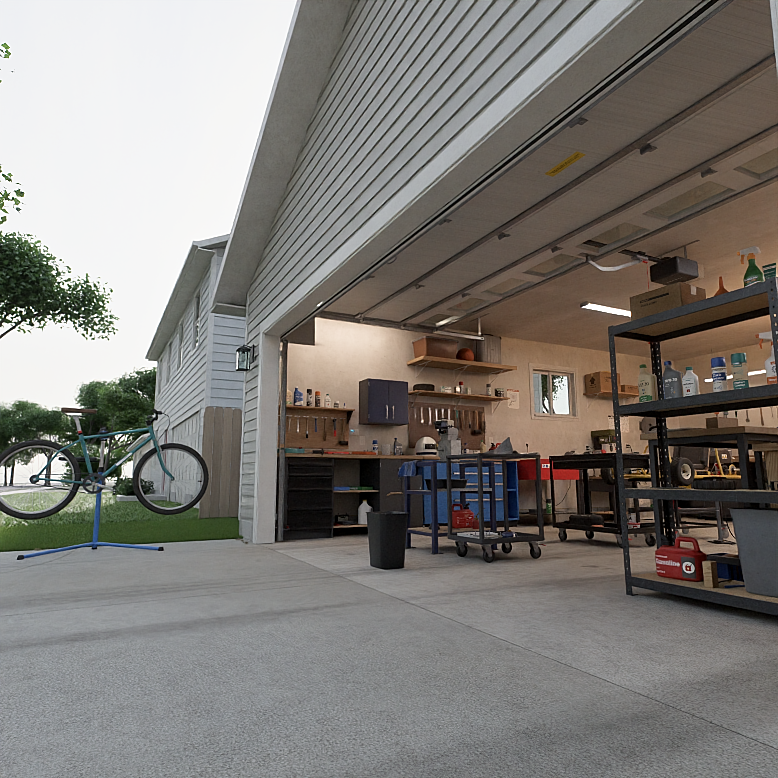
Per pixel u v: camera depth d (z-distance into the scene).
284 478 5.811
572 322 7.454
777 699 1.600
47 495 24.220
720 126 2.946
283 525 5.738
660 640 2.167
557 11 2.167
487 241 4.320
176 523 7.825
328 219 4.300
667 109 2.806
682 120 2.893
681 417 9.724
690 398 2.779
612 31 1.895
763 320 7.413
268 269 5.814
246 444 6.169
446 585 3.272
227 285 6.444
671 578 2.948
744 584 2.793
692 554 2.872
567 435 8.494
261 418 5.610
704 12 1.808
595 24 1.935
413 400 7.310
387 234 3.421
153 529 6.932
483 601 2.843
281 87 4.578
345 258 3.836
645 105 2.774
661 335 3.373
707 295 6.394
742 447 3.020
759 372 8.203
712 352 9.254
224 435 9.042
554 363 8.577
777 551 2.476
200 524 7.655
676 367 9.873
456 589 3.153
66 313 24.405
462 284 5.265
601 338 8.305
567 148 3.121
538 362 8.427
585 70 2.070
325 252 4.304
